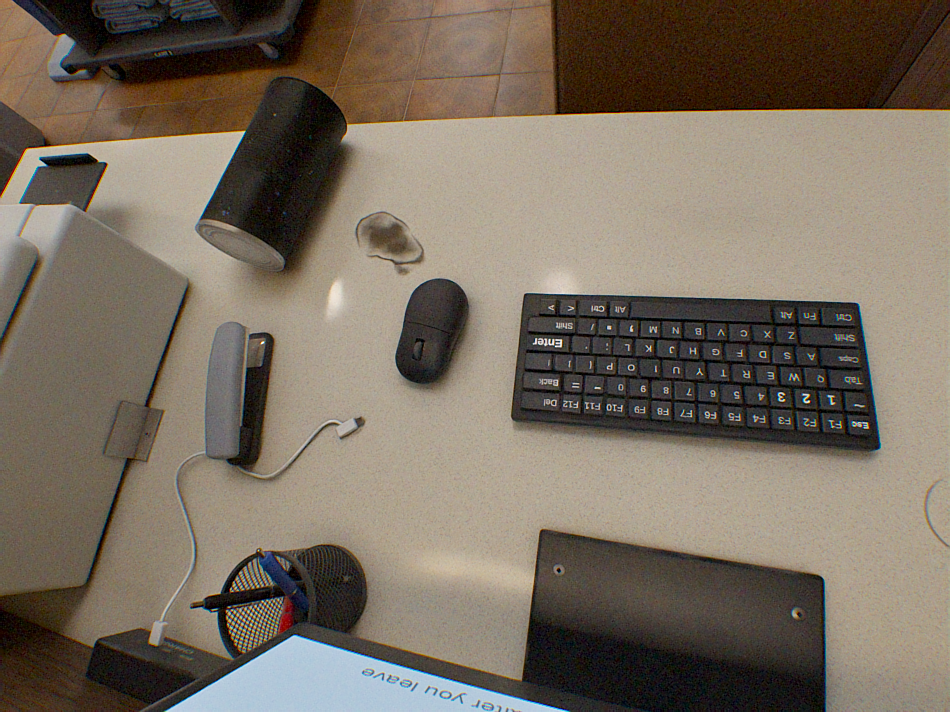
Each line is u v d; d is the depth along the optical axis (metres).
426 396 0.473
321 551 0.405
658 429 0.400
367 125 0.612
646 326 0.429
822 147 0.464
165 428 0.531
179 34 1.807
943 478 0.355
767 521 0.374
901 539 0.349
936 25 0.766
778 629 0.339
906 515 0.353
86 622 0.476
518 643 0.385
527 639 0.376
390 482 0.453
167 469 0.513
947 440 0.362
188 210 0.638
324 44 1.839
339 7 1.897
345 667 0.259
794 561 0.361
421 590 0.415
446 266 0.516
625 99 0.664
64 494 0.455
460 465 0.444
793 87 0.585
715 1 0.522
